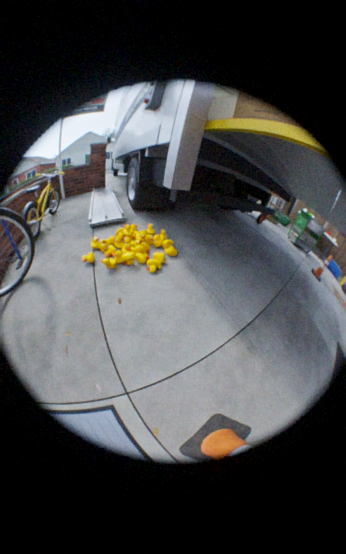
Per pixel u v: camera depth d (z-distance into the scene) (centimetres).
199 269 91.6
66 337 42.6
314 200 55.1
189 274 86.5
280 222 310.9
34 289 51.2
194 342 56.1
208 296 76.6
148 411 30.4
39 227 85.5
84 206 143.9
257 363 49.7
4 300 33.8
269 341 59.2
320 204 50.6
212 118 157.6
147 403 33.1
